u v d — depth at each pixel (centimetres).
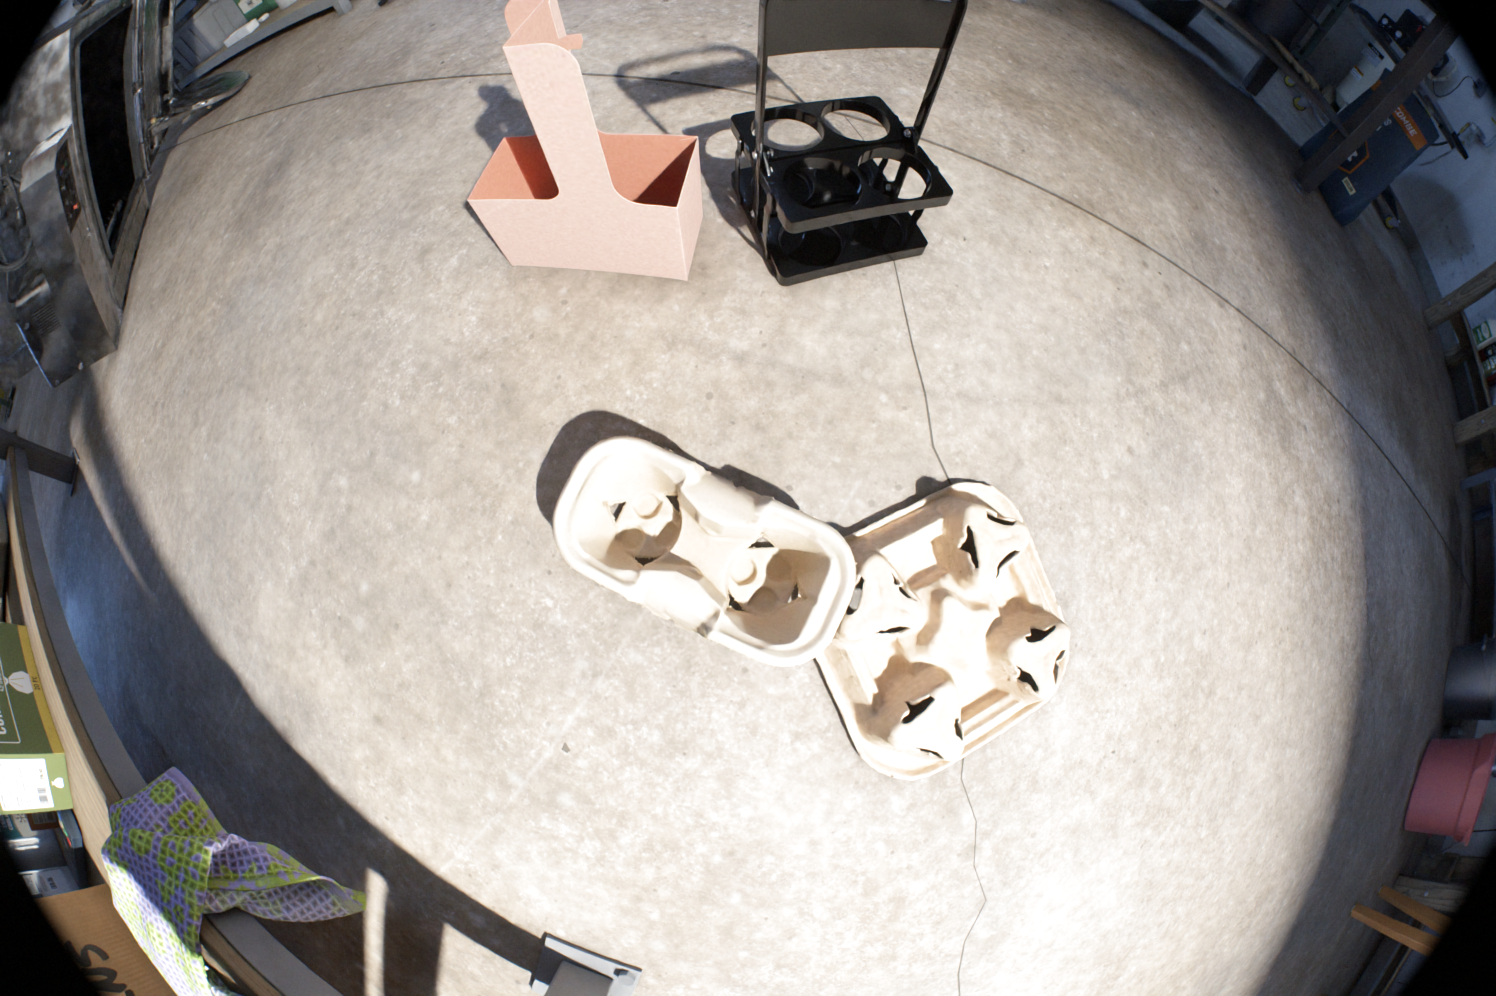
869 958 29.1
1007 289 44.1
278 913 15.0
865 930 30.0
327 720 32.6
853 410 40.5
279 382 40.6
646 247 38.9
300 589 35.4
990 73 54.4
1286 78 88.9
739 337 41.9
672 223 35.4
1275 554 38.0
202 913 8.8
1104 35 64.8
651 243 38.3
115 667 29.2
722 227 44.8
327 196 47.5
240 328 42.5
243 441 38.8
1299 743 31.7
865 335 42.2
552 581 36.8
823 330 42.2
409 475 38.5
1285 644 35.3
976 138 49.8
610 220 35.7
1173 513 39.0
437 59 55.2
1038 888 30.4
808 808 33.0
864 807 33.0
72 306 25.8
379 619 35.3
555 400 40.3
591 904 30.2
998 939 29.1
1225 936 24.8
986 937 29.2
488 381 40.6
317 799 30.3
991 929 29.5
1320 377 44.9
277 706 32.3
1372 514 39.6
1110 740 33.9
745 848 32.1
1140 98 57.9
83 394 40.4
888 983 28.2
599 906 30.2
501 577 36.7
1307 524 38.9
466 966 27.0
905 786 33.4
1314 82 36.4
